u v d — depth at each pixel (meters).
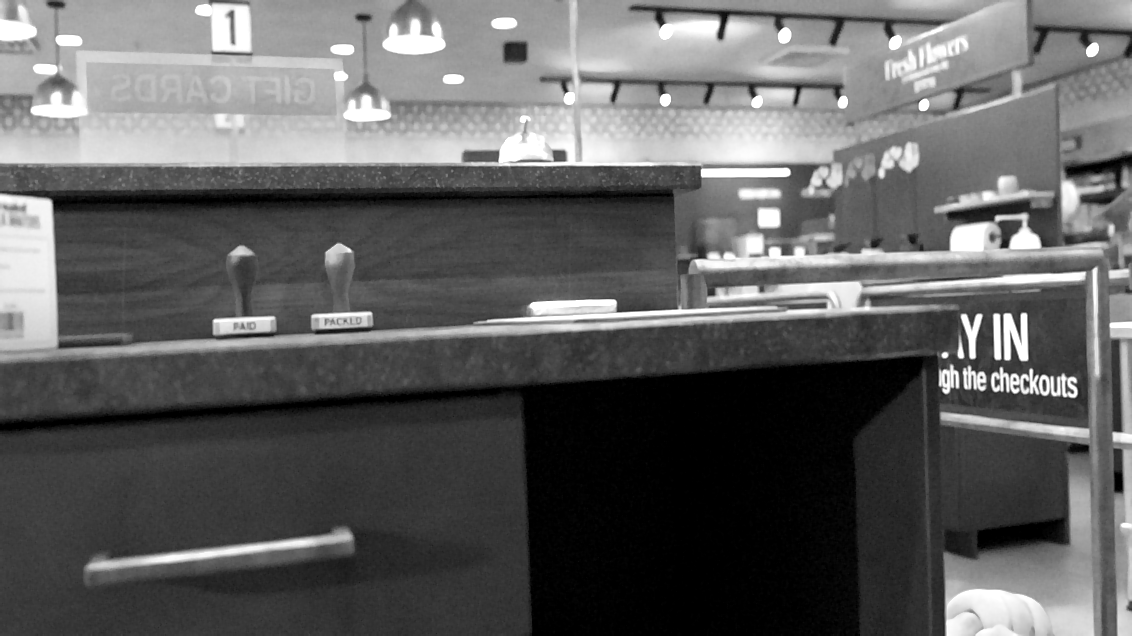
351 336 0.820
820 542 1.154
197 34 8.310
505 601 0.822
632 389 1.508
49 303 0.880
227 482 0.755
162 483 0.741
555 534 1.471
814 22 8.872
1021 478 4.580
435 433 0.804
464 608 0.812
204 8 7.677
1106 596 1.989
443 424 0.806
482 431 0.816
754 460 1.292
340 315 1.135
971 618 2.398
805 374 1.171
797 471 1.195
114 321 1.297
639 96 11.593
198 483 0.749
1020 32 4.809
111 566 0.694
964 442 4.481
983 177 5.082
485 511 0.817
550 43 9.128
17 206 0.850
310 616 0.774
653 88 11.208
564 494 1.475
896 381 1.012
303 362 0.765
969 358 2.527
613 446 1.499
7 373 0.703
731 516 1.358
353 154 11.088
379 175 1.340
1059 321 2.250
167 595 0.742
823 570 1.150
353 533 0.784
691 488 1.473
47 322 0.878
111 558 0.730
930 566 0.975
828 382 1.127
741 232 12.556
